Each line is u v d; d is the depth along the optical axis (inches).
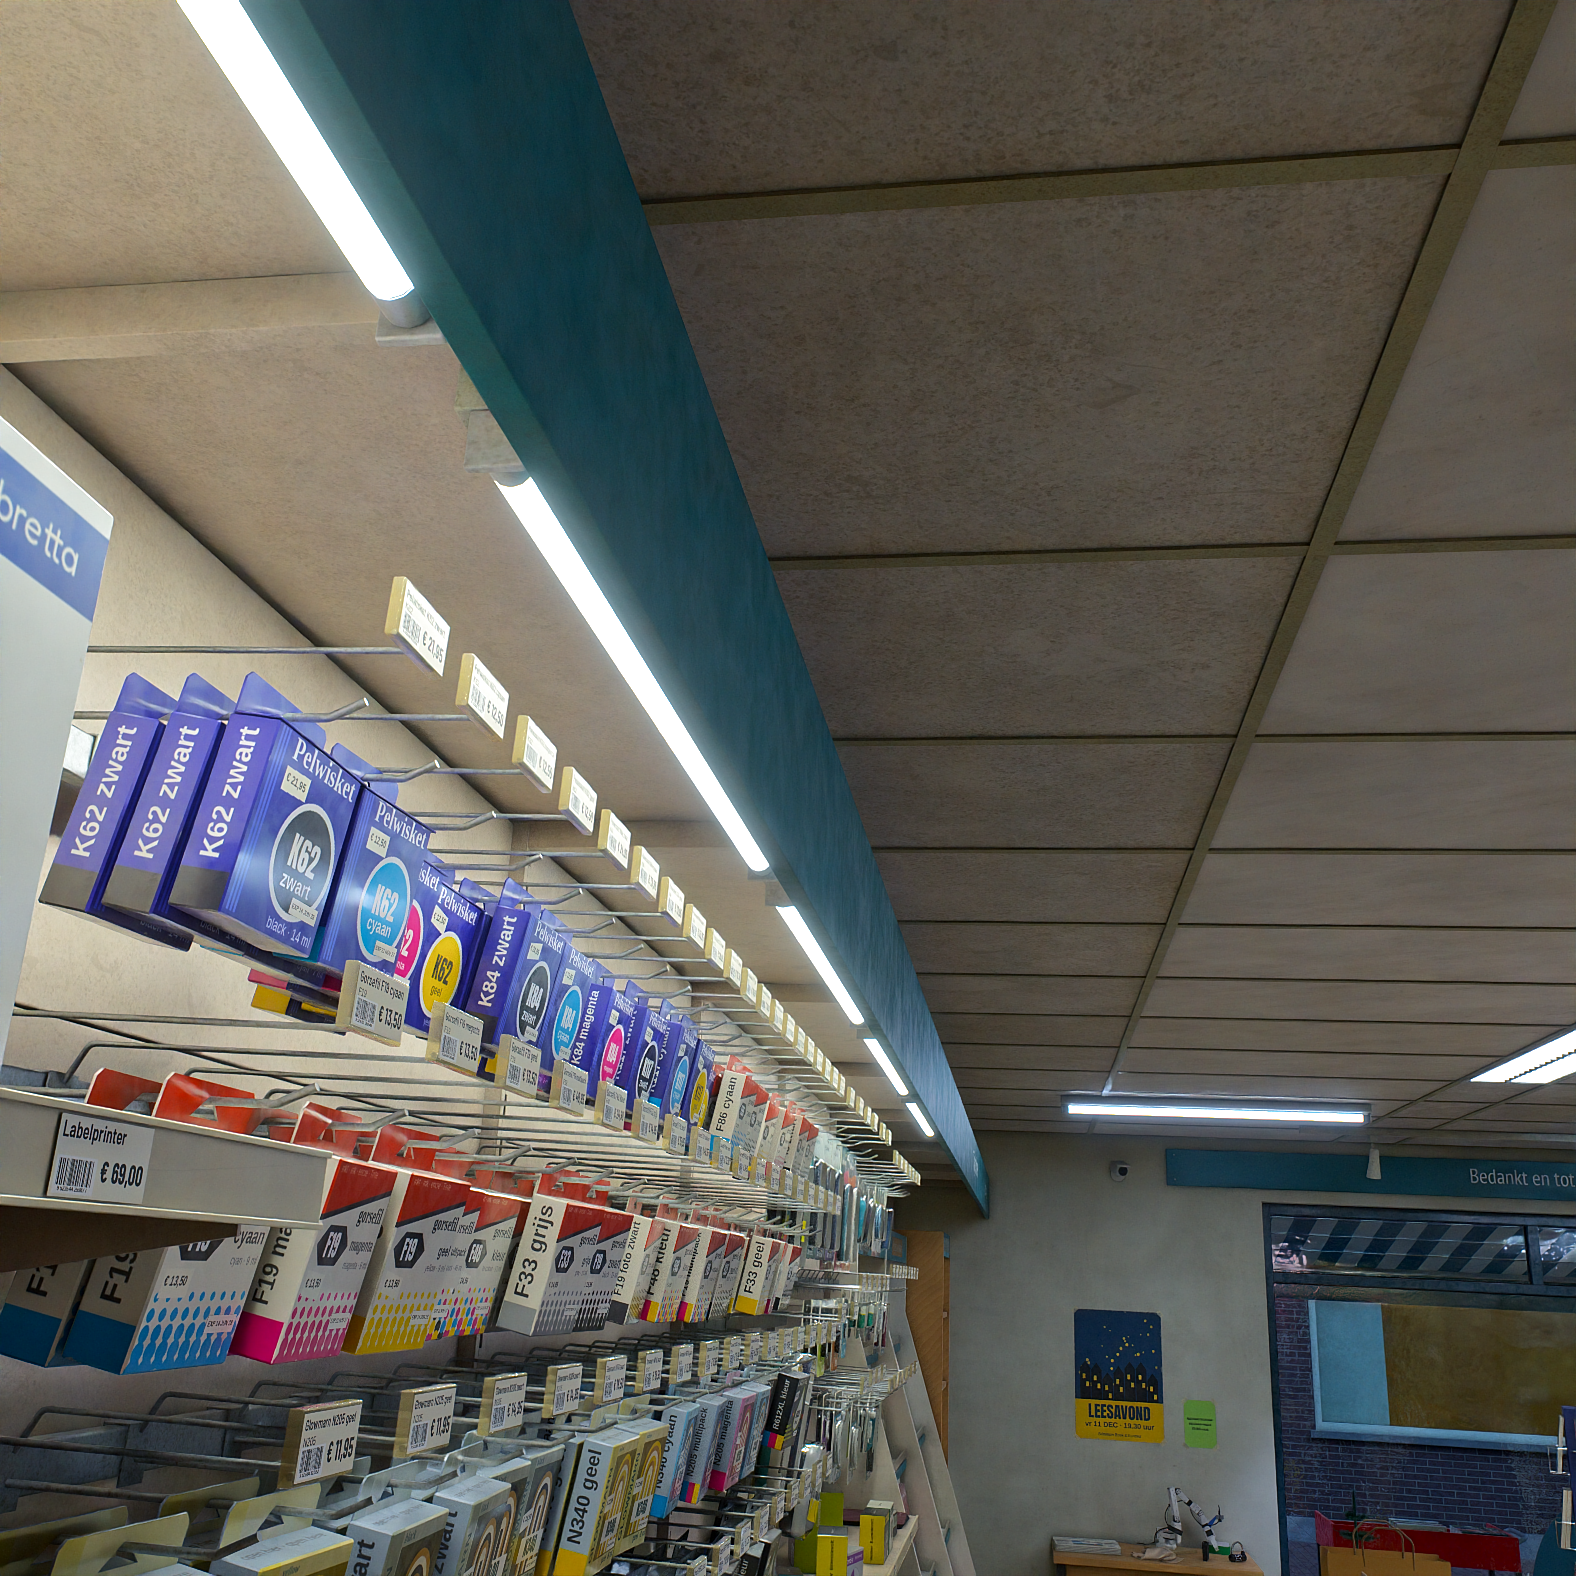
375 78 18.36
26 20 26.44
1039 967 150.68
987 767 93.32
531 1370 69.29
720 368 53.51
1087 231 45.73
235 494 42.58
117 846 30.01
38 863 20.77
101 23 26.42
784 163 43.53
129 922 30.81
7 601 20.07
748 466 59.91
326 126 18.33
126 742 30.48
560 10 25.70
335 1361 53.64
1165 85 40.09
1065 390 53.84
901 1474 203.81
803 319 50.56
